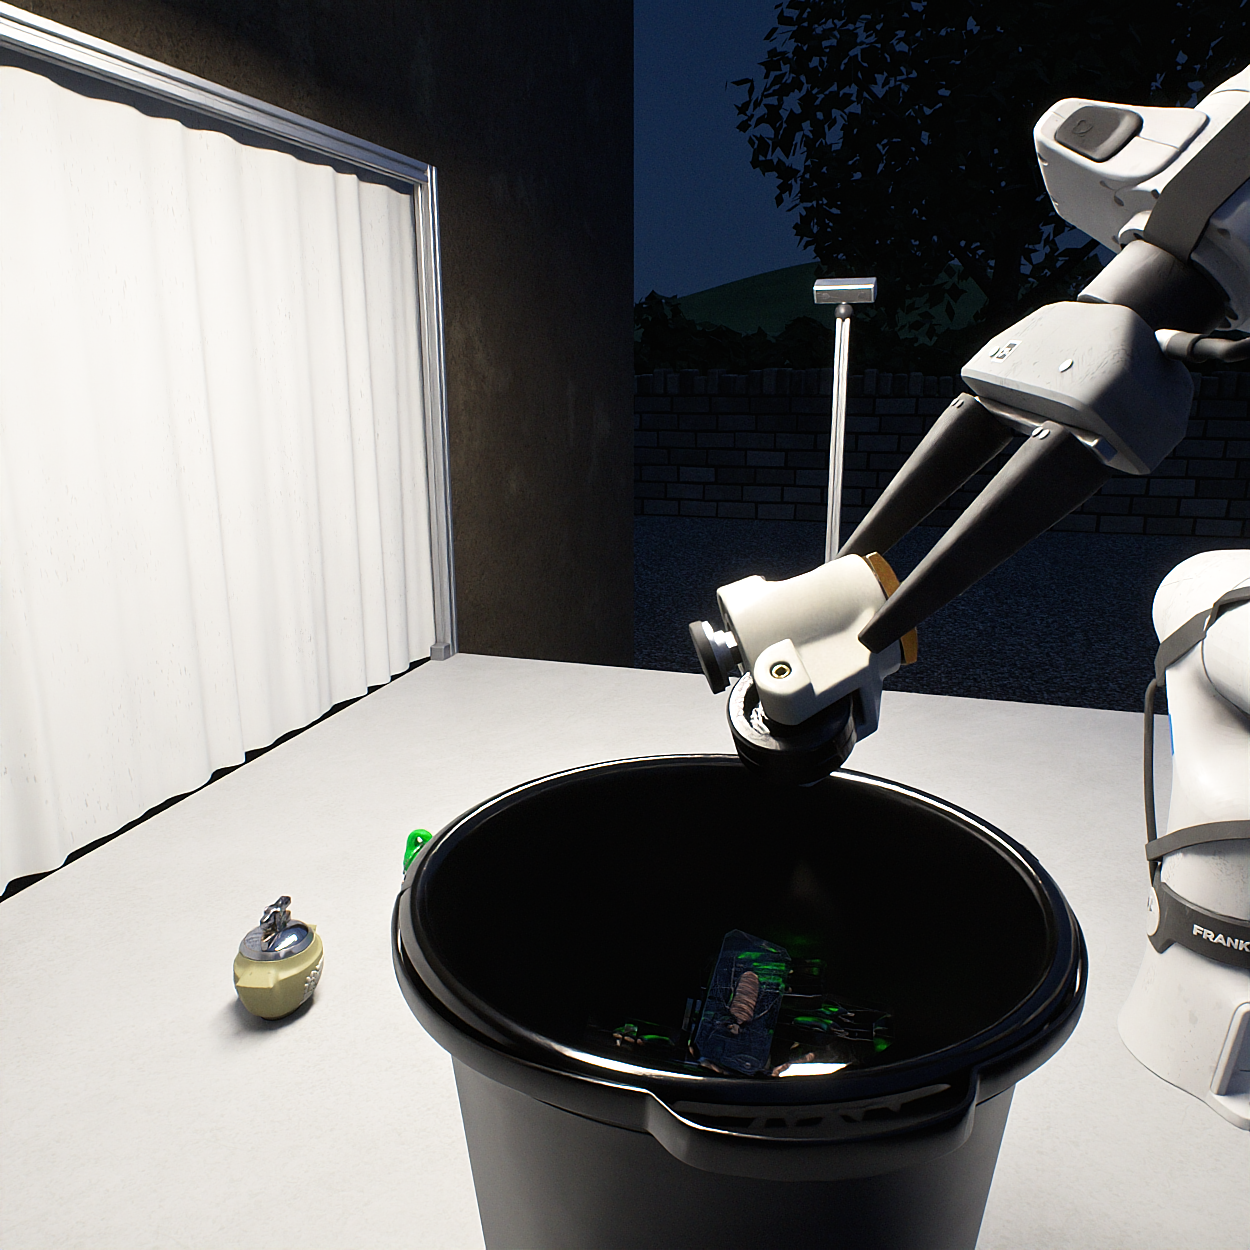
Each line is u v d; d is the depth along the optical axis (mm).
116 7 1208
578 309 2834
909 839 581
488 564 2361
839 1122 346
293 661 1495
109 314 1135
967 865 544
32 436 1049
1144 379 374
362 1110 739
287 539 1462
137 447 1183
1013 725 1523
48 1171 683
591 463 3035
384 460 1704
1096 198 440
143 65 1089
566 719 1555
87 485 1108
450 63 2017
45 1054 800
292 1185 671
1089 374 379
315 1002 864
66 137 1059
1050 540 8505
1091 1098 749
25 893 1045
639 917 640
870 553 498
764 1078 349
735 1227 379
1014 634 5543
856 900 611
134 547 1193
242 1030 828
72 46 1009
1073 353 400
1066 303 443
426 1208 652
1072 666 4952
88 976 902
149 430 1192
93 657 1134
